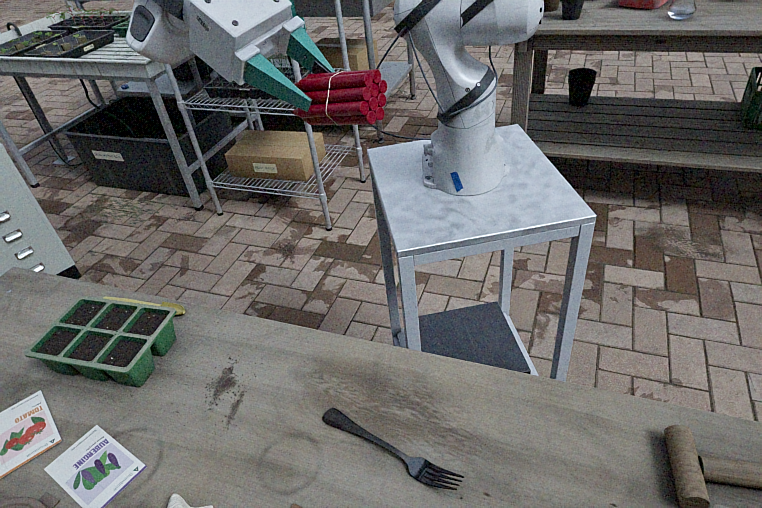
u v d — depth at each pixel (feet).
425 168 3.780
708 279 6.543
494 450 2.066
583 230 3.261
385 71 11.025
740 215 7.453
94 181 9.976
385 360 2.469
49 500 1.779
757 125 7.593
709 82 10.907
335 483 2.025
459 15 2.853
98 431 2.313
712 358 5.633
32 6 24.147
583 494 1.901
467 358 4.618
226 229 8.449
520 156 3.840
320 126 11.107
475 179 3.457
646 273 6.733
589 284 6.682
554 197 3.395
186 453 2.190
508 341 4.721
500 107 10.972
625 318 6.186
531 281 6.826
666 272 6.713
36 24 9.913
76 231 8.846
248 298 7.114
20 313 2.994
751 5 6.381
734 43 5.994
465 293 6.778
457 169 3.440
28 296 3.107
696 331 5.939
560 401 2.207
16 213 6.849
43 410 2.427
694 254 6.918
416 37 3.019
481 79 3.106
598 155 7.506
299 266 7.543
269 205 8.882
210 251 8.028
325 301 6.913
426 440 2.125
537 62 9.037
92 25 9.427
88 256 8.247
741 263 6.712
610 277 6.739
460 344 4.749
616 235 7.379
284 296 7.073
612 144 7.707
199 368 2.543
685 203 7.800
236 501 2.008
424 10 2.885
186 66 11.580
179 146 8.274
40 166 10.942
